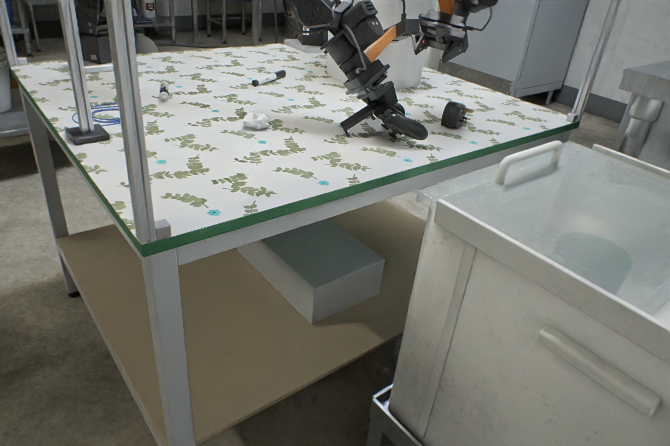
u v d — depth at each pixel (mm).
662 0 3295
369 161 902
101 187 739
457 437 802
